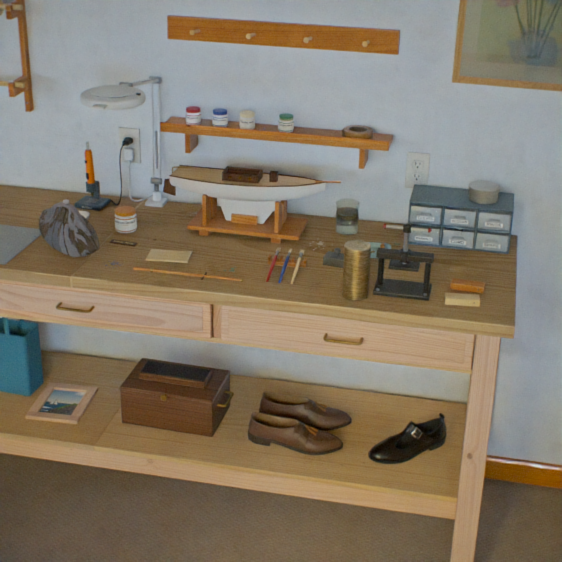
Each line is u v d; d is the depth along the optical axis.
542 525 3.328
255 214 3.112
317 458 3.118
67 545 3.192
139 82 3.076
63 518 3.309
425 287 2.763
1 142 3.421
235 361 3.584
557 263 3.194
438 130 3.099
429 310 2.689
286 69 3.119
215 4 3.082
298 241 3.082
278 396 3.319
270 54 3.110
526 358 3.349
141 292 2.803
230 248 3.024
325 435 3.158
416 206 3.170
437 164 3.143
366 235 3.134
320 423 3.250
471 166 3.124
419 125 3.105
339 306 2.699
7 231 3.096
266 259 2.959
